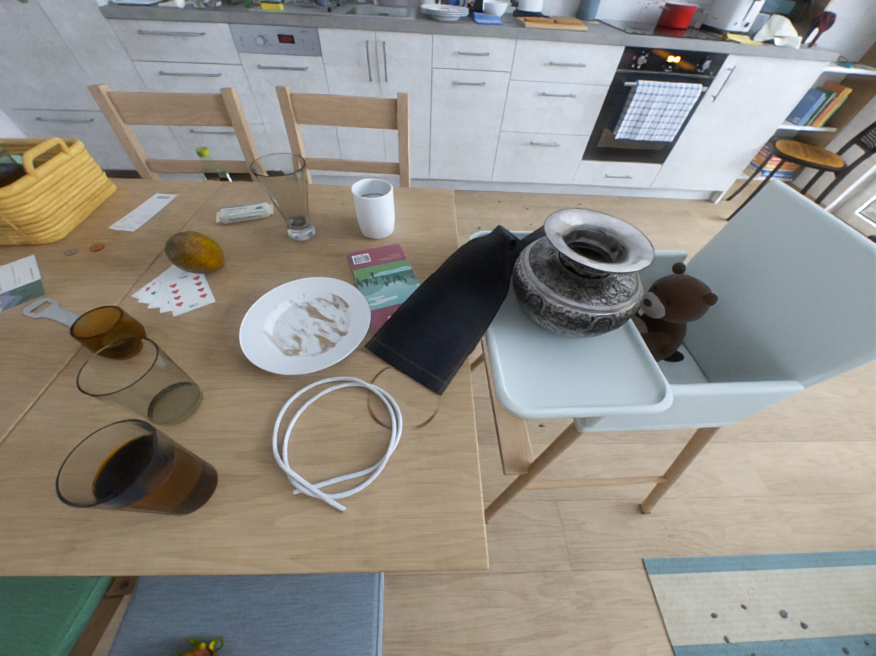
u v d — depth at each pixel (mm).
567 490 1050
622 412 432
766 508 1040
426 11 1562
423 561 318
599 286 430
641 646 816
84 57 1610
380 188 637
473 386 1282
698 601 875
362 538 328
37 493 338
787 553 957
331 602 501
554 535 967
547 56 1651
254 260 596
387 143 1984
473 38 1589
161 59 1627
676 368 685
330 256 613
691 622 846
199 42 1578
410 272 585
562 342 518
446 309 531
